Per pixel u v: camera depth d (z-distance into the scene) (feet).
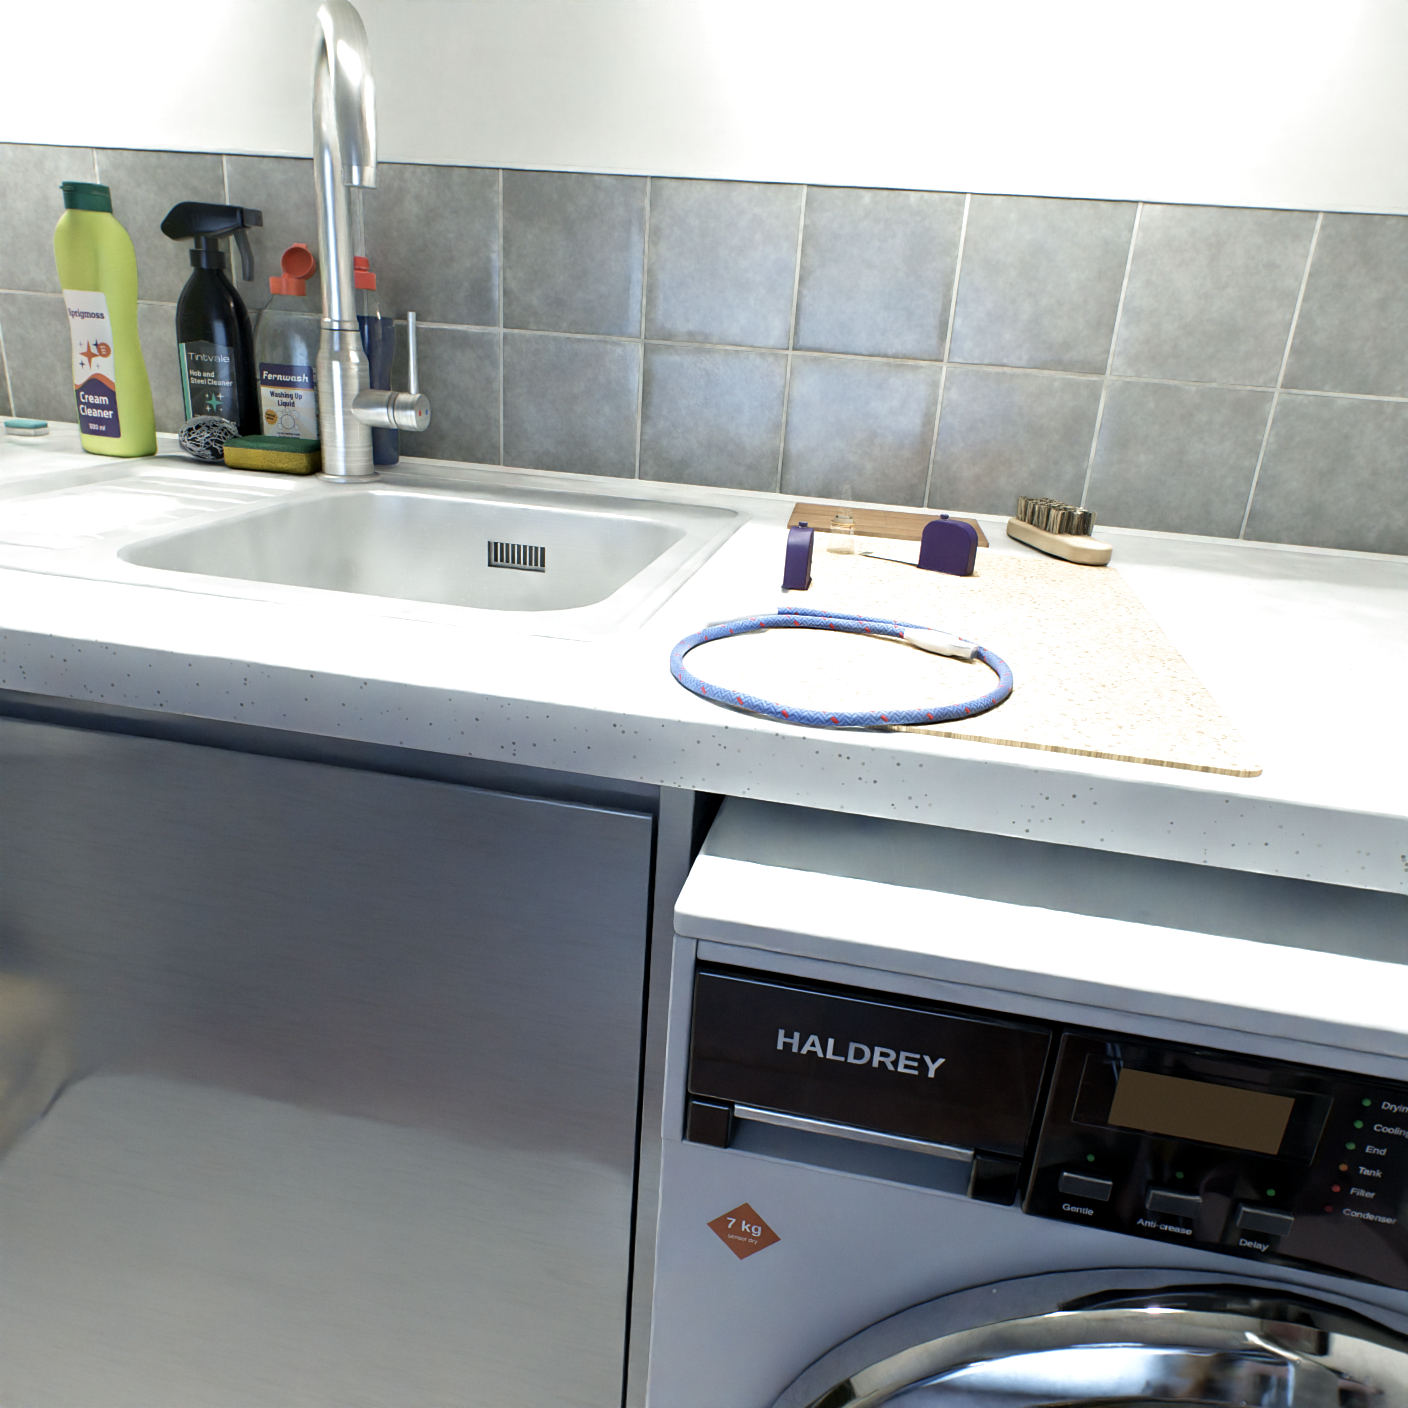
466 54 3.343
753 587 2.395
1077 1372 1.544
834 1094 1.600
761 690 1.704
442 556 3.224
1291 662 2.115
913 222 3.232
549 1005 1.920
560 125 3.359
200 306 3.539
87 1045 2.190
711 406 3.538
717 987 1.576
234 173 3.587
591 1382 2.236
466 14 3.304
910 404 3.412
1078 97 3.062
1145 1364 1.519
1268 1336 1.498
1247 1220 1.516
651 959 1.843
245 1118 2.172
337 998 2.014
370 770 1.883
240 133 3.563
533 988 1.914
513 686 1.673
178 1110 2.203
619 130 3.330
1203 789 1.486
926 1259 1.696
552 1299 2.175
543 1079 1.982
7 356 3.986
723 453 3.583
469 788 1.800
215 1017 2.093
